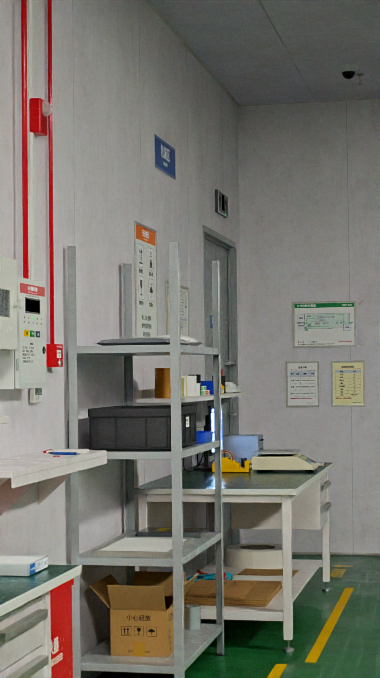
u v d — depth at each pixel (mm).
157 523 6786
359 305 9234
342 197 9274
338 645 6159
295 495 6267
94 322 5696
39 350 4651
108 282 5932
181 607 5129
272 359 9352
